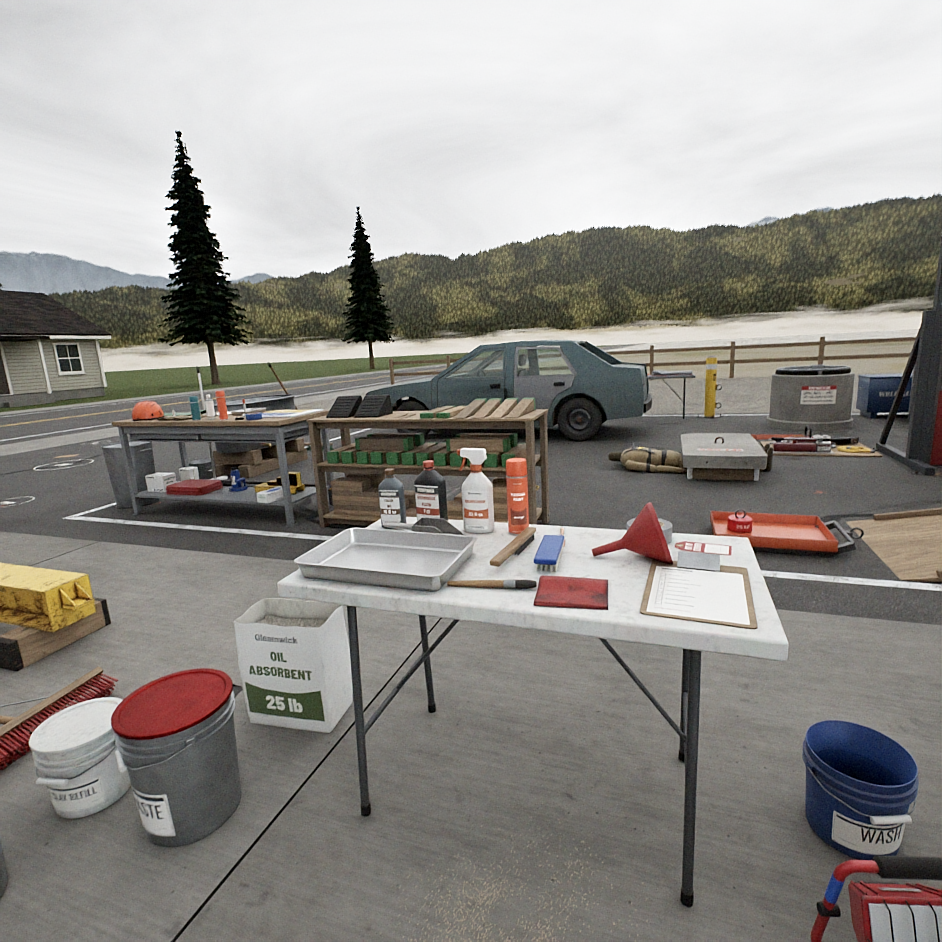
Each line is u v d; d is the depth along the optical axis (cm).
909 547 321.6
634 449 569.8
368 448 412.6
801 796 157.0
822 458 572.8
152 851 150.4
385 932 126.1
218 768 154.1
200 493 476.1
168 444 927.9
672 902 129.4
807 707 194.1
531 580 131.3
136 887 140.2
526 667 227.4
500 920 127.4
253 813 161.2
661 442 709.7
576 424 748.0
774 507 419.6
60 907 136.0
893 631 239.8
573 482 528.0
